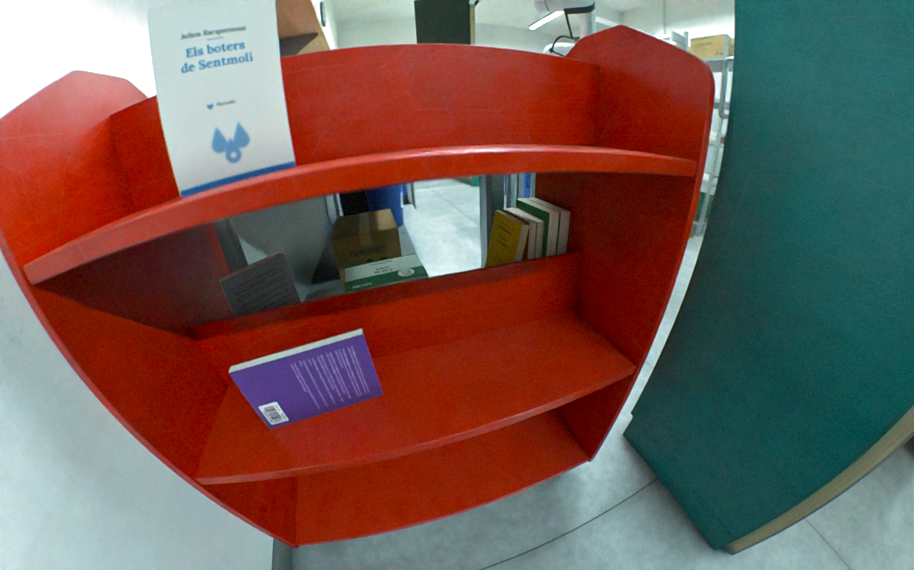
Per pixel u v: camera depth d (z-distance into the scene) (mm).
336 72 270
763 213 318
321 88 274
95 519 120
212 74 169
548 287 536
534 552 500
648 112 308
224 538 317
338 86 280
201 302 388
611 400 510
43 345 127
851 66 120
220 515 337
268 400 327
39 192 100
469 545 526
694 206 291
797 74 194
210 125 189
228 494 311
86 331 156
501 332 542
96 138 163
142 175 230
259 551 387
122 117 186
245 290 407
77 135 135
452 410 389
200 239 405
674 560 410
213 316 419
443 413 385
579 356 469
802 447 260
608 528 521
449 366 468
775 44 202
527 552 501
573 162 219
